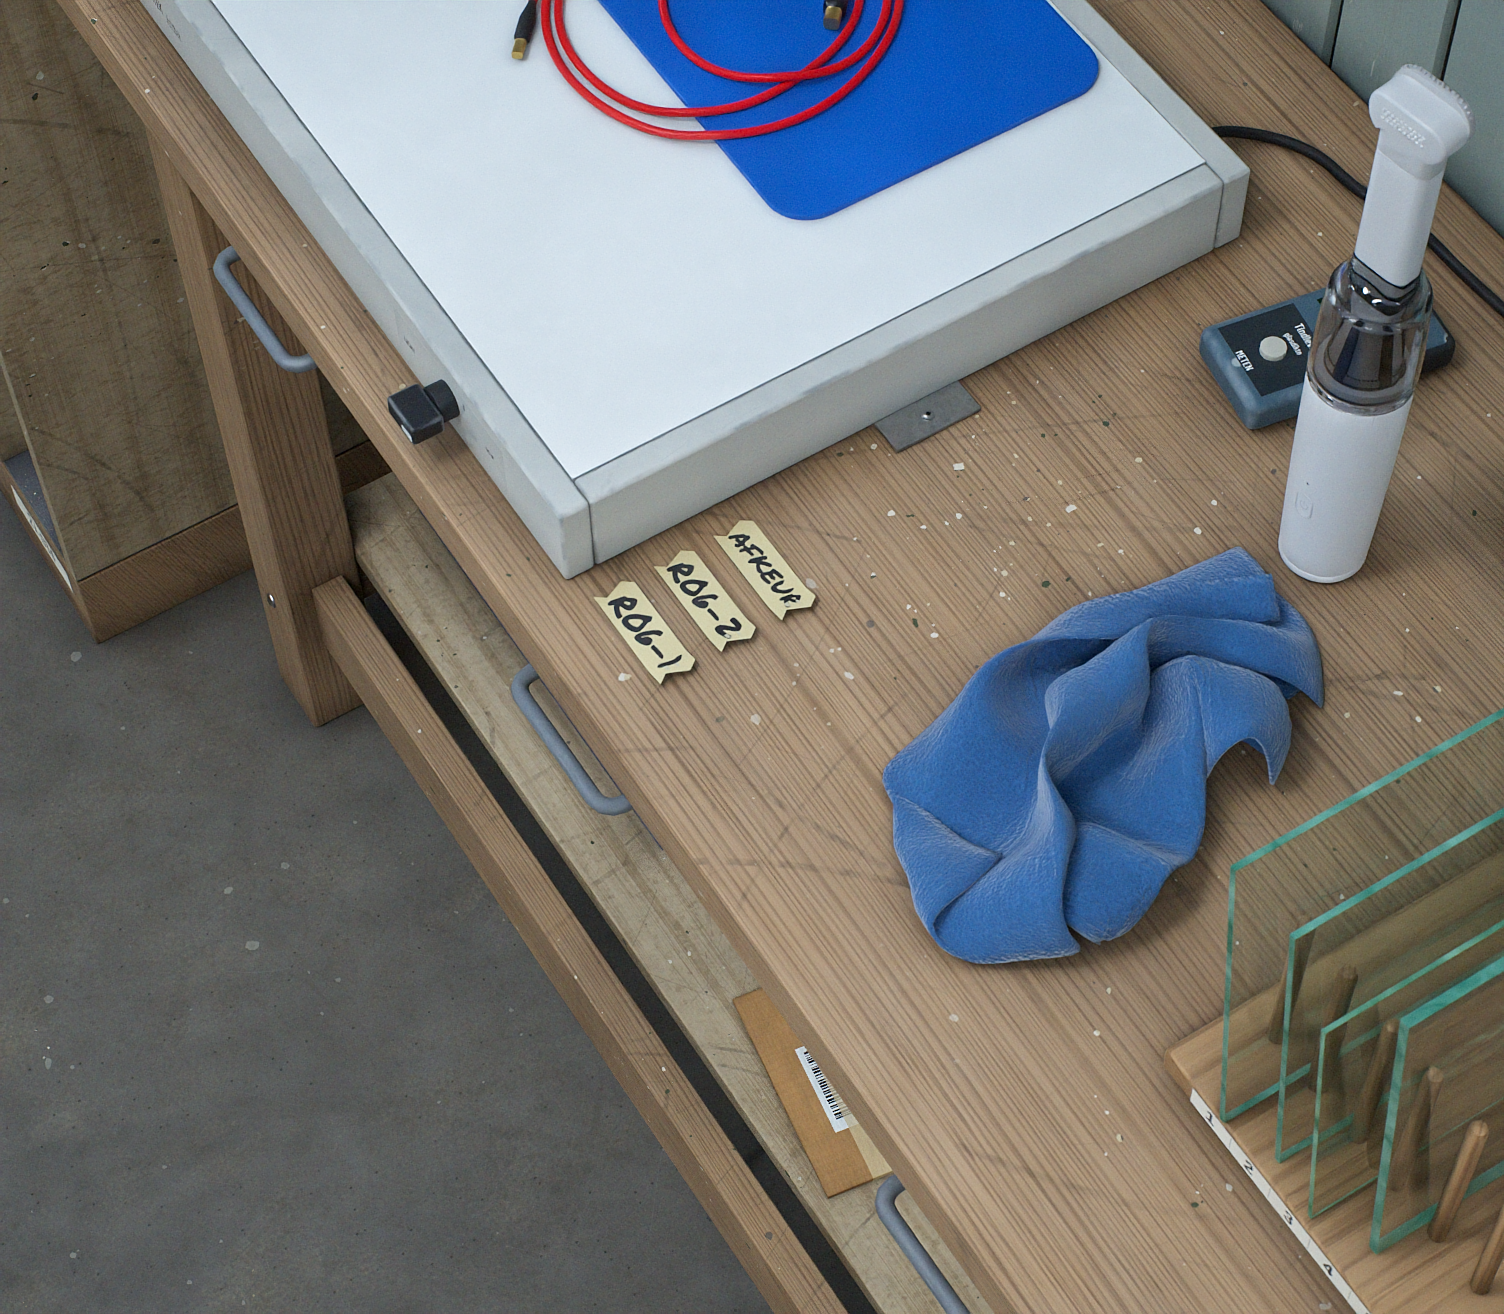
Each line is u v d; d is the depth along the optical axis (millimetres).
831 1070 1671
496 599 1839
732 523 1846
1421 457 1861
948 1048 1654
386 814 2795
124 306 2597
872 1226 2331
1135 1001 1667
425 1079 2650
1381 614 1800
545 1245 2565
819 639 1799
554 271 1874
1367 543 1791
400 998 2693
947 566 1825
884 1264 2314
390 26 1990
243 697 2868
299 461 2554
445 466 1874
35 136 2408
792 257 1876
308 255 1968
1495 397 1885
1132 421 1881
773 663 1791
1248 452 1866
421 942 2723
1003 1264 1586
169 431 2741
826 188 1901
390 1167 2607
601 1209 2582
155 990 2703
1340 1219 1563
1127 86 1947
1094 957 1682
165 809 2803
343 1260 2562
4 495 2997
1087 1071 1645
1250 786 1738
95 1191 2601
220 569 2921
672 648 1795
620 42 1978
